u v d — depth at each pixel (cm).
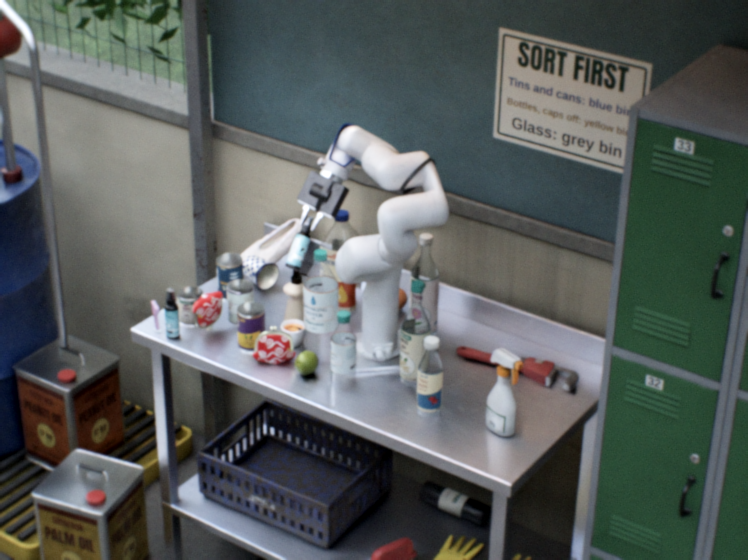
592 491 361.6
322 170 397.3
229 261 430.1
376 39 405.5
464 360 402.3
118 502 432.7
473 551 424.9
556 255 400.3
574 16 367.7
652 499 352.0
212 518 438.4
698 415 334.7
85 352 482.1
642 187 319.0
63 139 496.8
